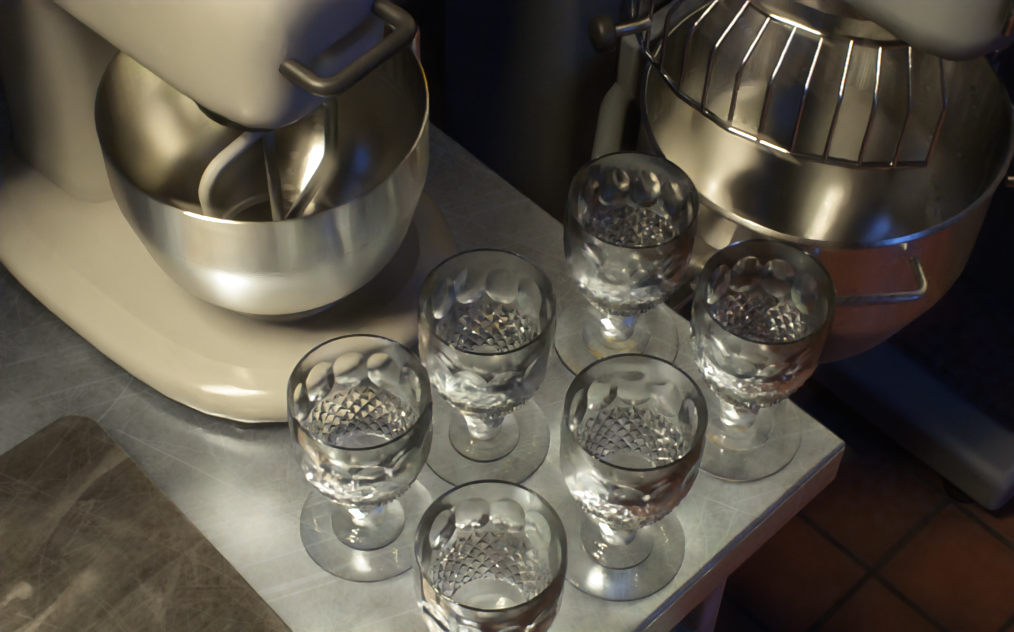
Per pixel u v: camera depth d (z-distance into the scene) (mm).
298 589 1071
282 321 1149
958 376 2289
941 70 1320
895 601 2087
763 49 1750
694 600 1107
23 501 1080
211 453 1129
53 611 1035
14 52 1137
